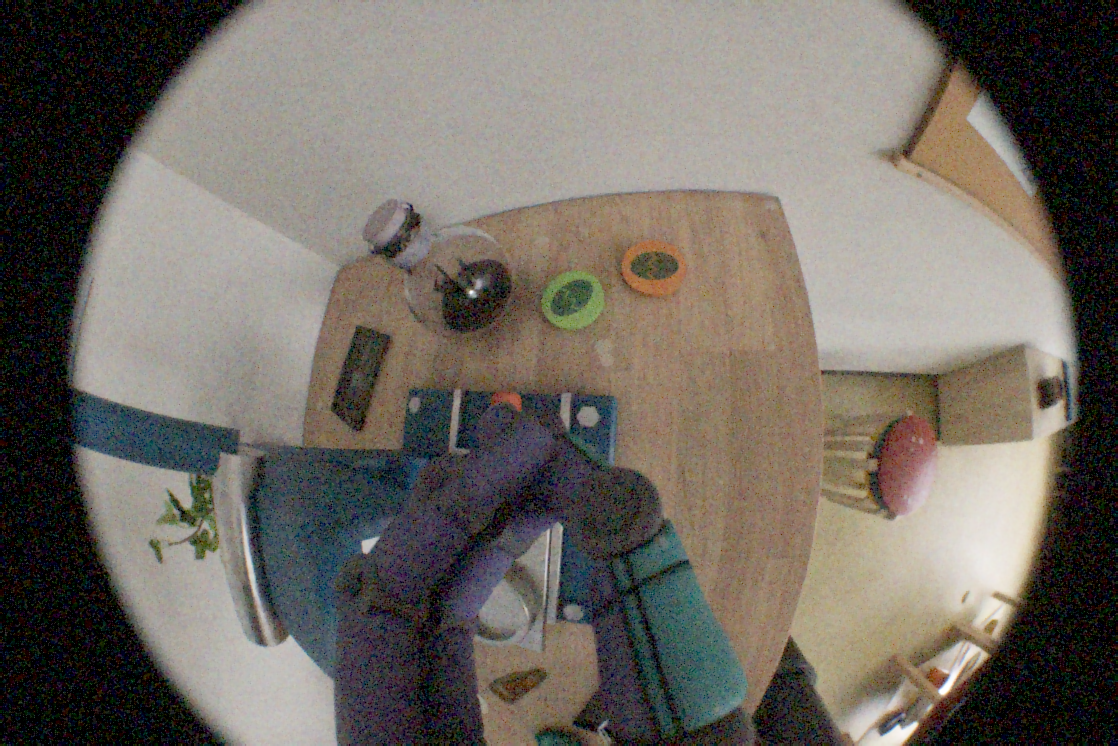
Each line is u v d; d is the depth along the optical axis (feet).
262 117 0.310
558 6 0.275
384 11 0.192
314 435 1.145
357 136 0.568
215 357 0.684
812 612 2.350
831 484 2.718
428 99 0.507
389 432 0.978
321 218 0.922
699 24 0.274
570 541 0.682
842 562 2.399
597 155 0.753
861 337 1.738
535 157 0.771
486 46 0.374
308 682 0.658
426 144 0.674
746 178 0.729
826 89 0.303
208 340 0.638
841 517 2.568
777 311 0.692
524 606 0.584
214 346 0.674
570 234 0.919
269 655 0.530
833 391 2.927
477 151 0.733
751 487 0.634
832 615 2.212
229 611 0.448
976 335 0.916
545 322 0.876
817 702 0.386
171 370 0.442
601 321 0.828
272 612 0.173
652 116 0.581
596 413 0.706
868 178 0.500
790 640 0.839
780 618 0.517
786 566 0.555
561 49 0.397
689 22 0.276
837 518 2.586
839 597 2.261
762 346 0.690
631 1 0.250
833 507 2.641
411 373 0.994
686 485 0.683
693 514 0.662
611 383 0.787
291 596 0.165
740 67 0.358
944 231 0.453
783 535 0.579
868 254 0.852
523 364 0.869
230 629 0.392
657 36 0.334
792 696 0.480
